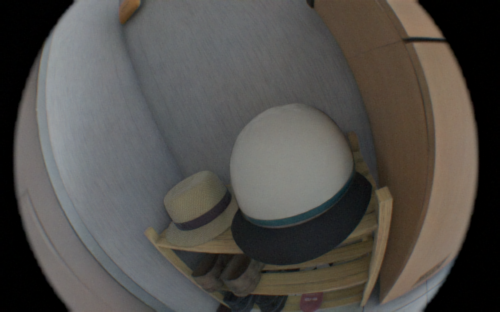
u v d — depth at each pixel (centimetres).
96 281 20.7
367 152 40.9
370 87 24.5
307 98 41.2
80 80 30.1
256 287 37.8
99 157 37.3
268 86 43.1
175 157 63.8
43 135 16.5
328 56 34.4
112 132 43.1
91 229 28.2
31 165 11.2
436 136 7.3
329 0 15.9
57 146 22.7
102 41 36.2
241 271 42.7
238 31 38.2
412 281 14.7
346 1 11.3
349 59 28.9
